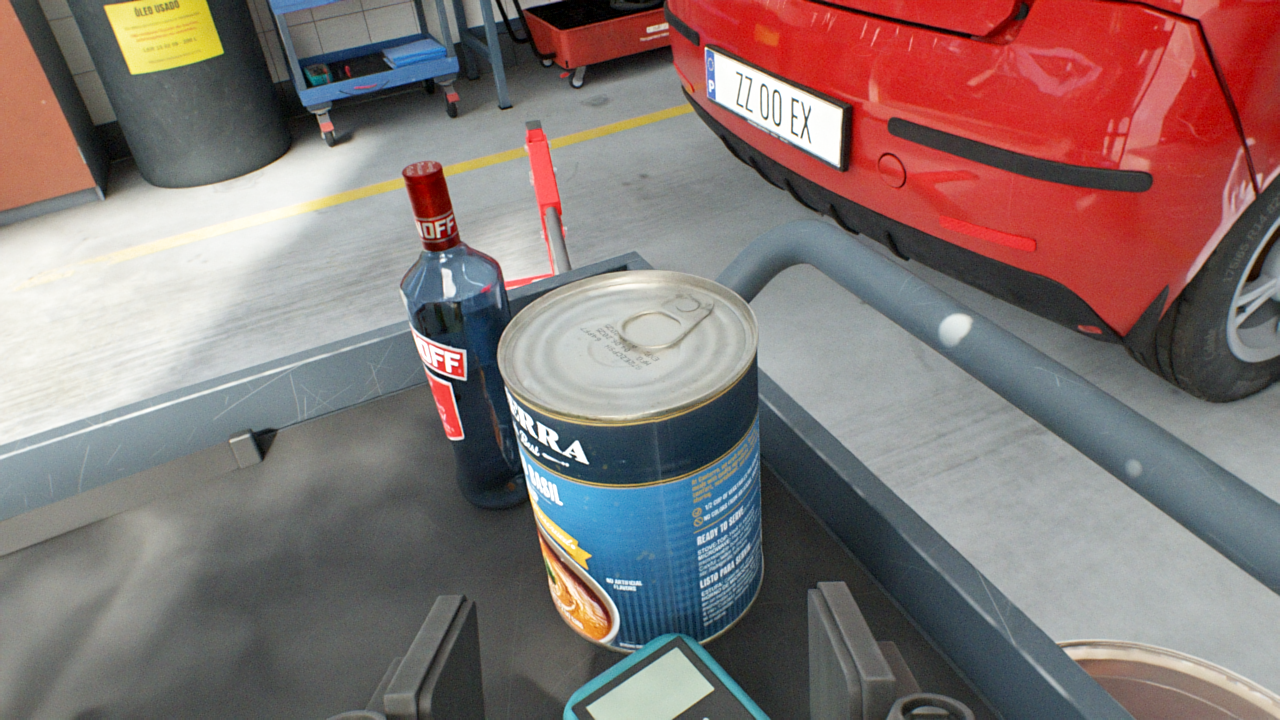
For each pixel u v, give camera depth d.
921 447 1.656
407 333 0.461
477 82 3.824
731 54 1.902
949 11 1.391
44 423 2.027
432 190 0.313
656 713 0.275
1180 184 1.256
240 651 0.343
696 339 0.290
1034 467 1.584
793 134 1.758
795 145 1.767
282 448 0.445
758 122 1.869
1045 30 1.274
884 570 0.331
